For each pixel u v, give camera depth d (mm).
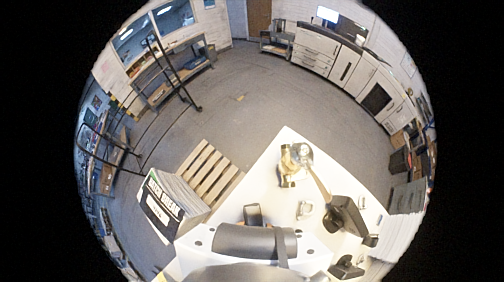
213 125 1276
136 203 891
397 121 770
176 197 555
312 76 1637
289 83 1531
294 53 1501
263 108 1340
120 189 937
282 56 1952
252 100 1398
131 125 1470
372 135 1163
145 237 699
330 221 144
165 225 419
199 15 894
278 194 176
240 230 64
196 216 568
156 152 1181
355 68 945
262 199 174
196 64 1526
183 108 1431
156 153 1175
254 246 53
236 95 1449
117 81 561
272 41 2244
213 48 1654
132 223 740
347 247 116
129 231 651
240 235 60
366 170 980
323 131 1200
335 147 1120
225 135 1219
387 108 868
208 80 1655
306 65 1575
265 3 1021
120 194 900
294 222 156
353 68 974
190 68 1491
